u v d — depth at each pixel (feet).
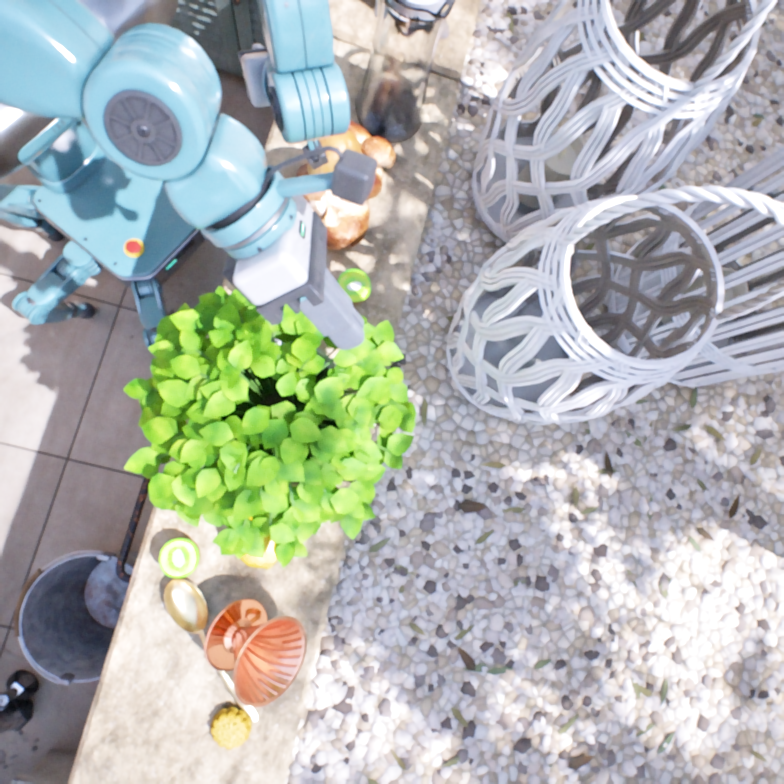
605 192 3.017
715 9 3.549
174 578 2.500
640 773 2.806
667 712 2.884
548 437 2.980
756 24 1.584
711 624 2.981
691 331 2.020
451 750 2.686
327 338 2.183
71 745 4.385
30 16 0.846
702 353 2.543
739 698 2.941
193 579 2.512
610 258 2.419
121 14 2.215
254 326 1.984
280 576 2.575
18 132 2.146
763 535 3.090
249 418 1.888
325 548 2.624
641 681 2.878
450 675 2.732
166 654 2.453
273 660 2.361
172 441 1.994
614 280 2.507
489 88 3.193
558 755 2.764
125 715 2.396
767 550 3.080
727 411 3.168
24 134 2.172
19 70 0.891
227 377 1.916
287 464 1.910
